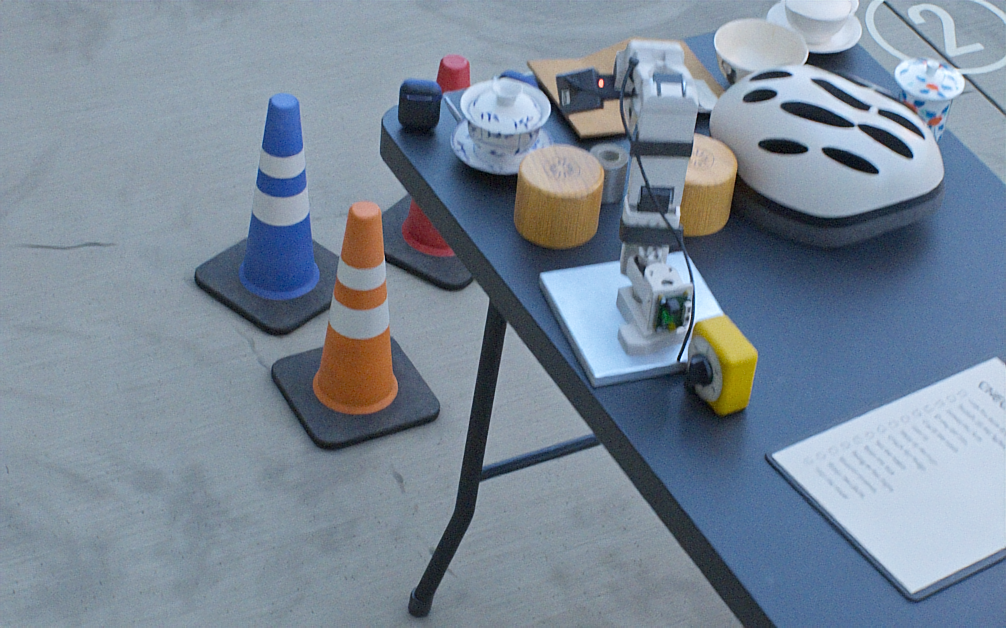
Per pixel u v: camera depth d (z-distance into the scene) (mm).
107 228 3724
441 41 4192
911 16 4387
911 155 2600
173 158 3873
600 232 2611
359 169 3892
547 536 3300
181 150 3891
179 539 3234
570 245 2584
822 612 2209
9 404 3404
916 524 2301
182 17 4183
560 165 2578
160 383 3466
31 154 3850
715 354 2368
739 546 2266
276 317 3574
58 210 3747
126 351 3512
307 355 3516
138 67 4058
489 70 4137
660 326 2413
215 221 3759
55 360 3483
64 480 3299
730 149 2635
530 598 3209
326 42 4160
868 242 2638
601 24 4276
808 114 2620
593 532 3313
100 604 3132
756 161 2613
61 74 4024
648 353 2438
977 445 2394
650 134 2362
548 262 2564
